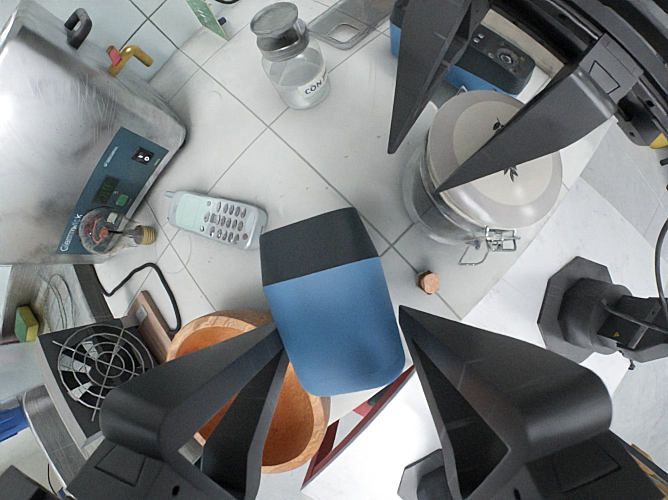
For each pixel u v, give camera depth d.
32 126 0.104
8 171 0.104
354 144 0.235
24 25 0.063
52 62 0.090
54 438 0.383
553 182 0.105
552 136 0.058
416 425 0.360
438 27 0.060
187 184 0.268
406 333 0.090
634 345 0.183
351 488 0.369
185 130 0.256
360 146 0.234
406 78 0.079
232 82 0.266
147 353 0.237
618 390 0.739
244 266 0.248
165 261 0.268
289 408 0.203
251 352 0.064
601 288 0.254
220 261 0.253
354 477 0.370
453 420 0.054
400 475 0.356
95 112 0.143
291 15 0.143
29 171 0.121
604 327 0.236
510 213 0.110
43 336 0.137
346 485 0.371
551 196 0.106
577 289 0.298
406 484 0.344
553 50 0.062
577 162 0.192
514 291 0.346
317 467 0.422
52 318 0.314
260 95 0.257
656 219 0.745
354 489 0.368
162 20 0.239
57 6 0.125
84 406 0.142
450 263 0.214
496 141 0.073
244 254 0.248
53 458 0.343
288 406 0.205
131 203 0.253
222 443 0.054
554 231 0.337
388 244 0.225
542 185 0.105
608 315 0.241
